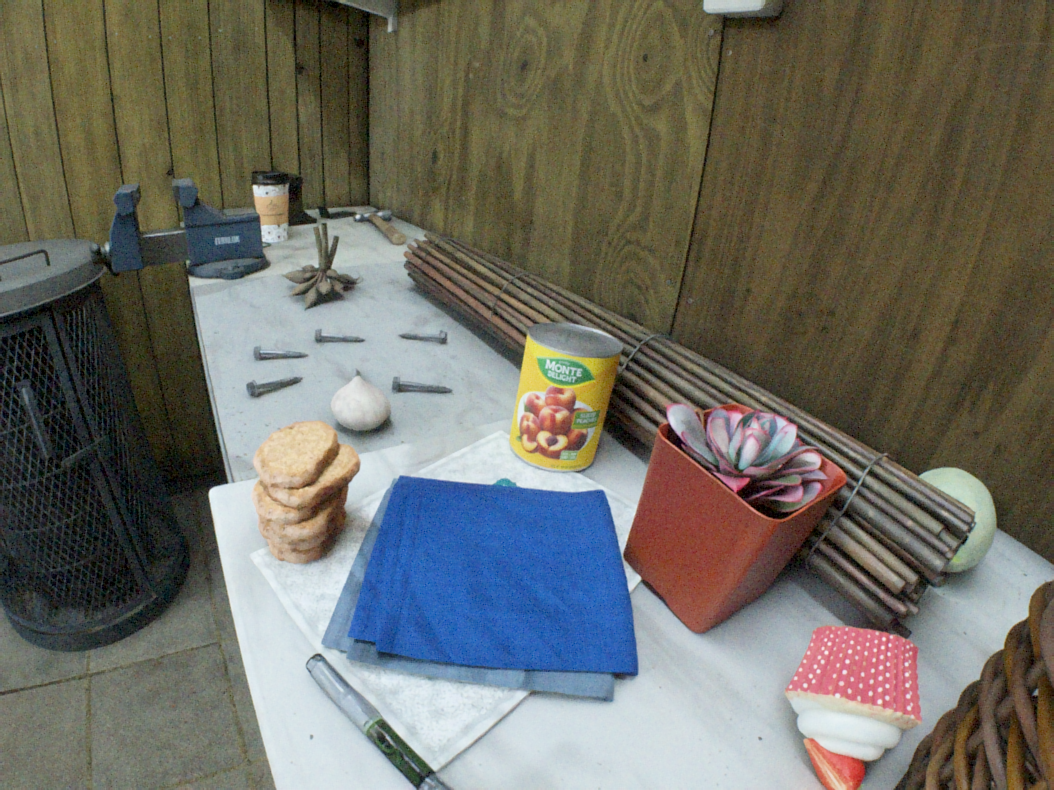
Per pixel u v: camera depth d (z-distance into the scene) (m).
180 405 1.682
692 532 0.276
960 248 0.349
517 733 0.239
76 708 1.083
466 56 0.994
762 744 0.222
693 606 0.283
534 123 0.857
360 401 0.469
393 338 0.686
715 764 0.216
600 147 0.735
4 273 0.939
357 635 0.276
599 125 0.725
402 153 1.359
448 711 0.246
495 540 0.344
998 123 0.293
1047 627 0.118
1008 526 0.336
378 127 1.471
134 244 0.869
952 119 0.327
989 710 0.133
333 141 1.517
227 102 1.344
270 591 0.316
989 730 0.126
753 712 0.238
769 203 0.518
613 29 0.652
